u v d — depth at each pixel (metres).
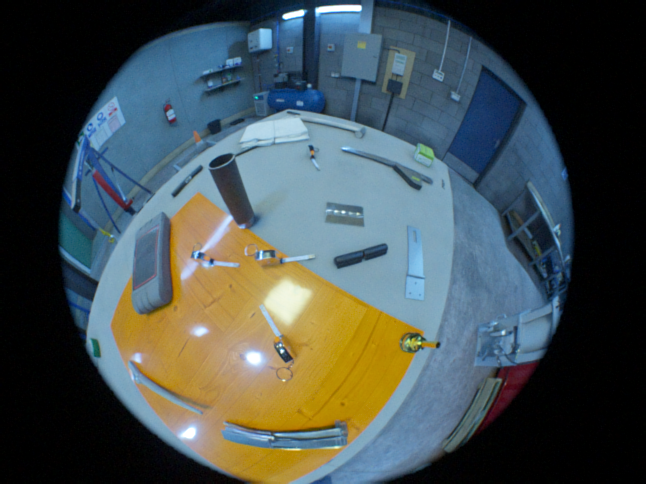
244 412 0.111
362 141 0.481
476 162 1.529
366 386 0.148
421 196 0.348
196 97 1.588
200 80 1.373
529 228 1.033
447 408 0.363
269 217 0.295
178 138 1.835
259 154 0.416
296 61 1.683
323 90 2.066
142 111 0.823
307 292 0.225
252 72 2.104
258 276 0.234
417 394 0.537
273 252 0.221
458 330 0.759
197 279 0.221
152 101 0.873
